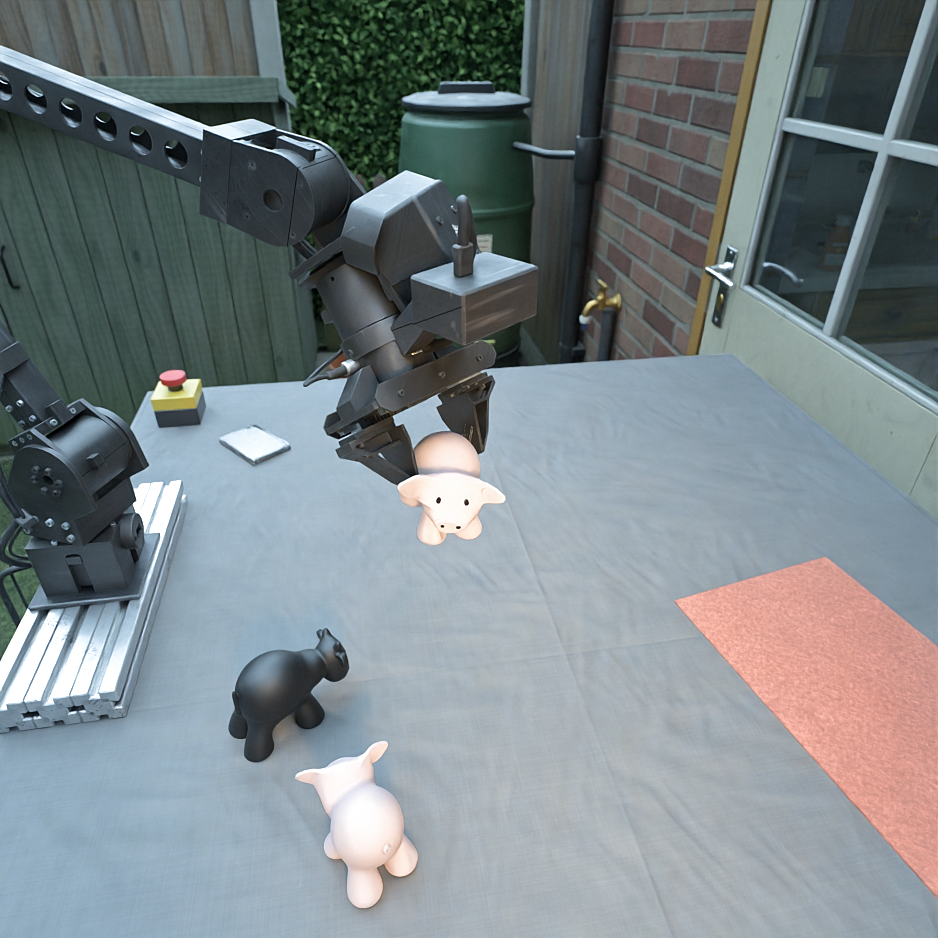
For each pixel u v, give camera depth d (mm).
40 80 460
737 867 541
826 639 742
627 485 993
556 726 649
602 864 543
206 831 562
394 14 3257
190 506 941
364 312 474
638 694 681
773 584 815
